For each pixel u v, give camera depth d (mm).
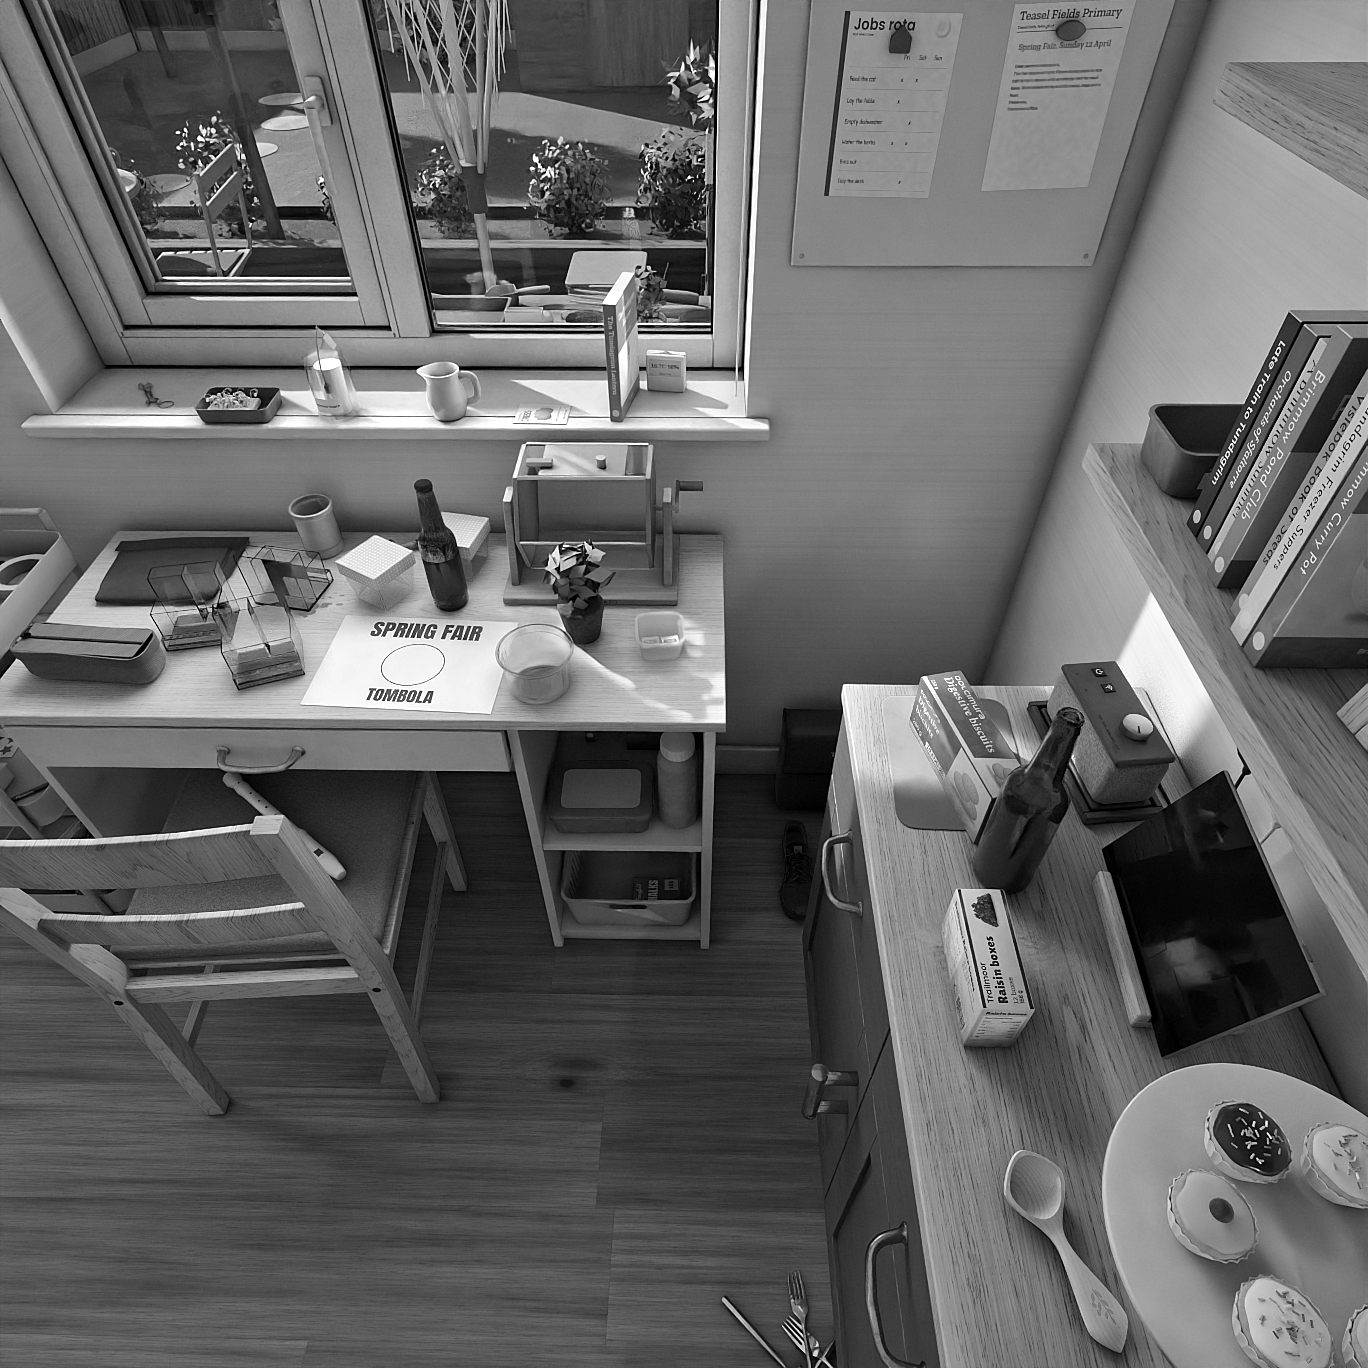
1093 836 1058
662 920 1796
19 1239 1484
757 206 1271
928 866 1029
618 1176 1547
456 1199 1523
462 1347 1378
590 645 1443
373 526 1684
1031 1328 720
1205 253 1099
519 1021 1742
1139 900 949
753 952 1843
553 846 1596
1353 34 852
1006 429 1515
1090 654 1411
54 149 1406
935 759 1116
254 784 1554
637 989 1788
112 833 1619
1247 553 728
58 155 1412
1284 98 618
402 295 1549
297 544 1641
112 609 1513
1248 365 1010
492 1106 1630
